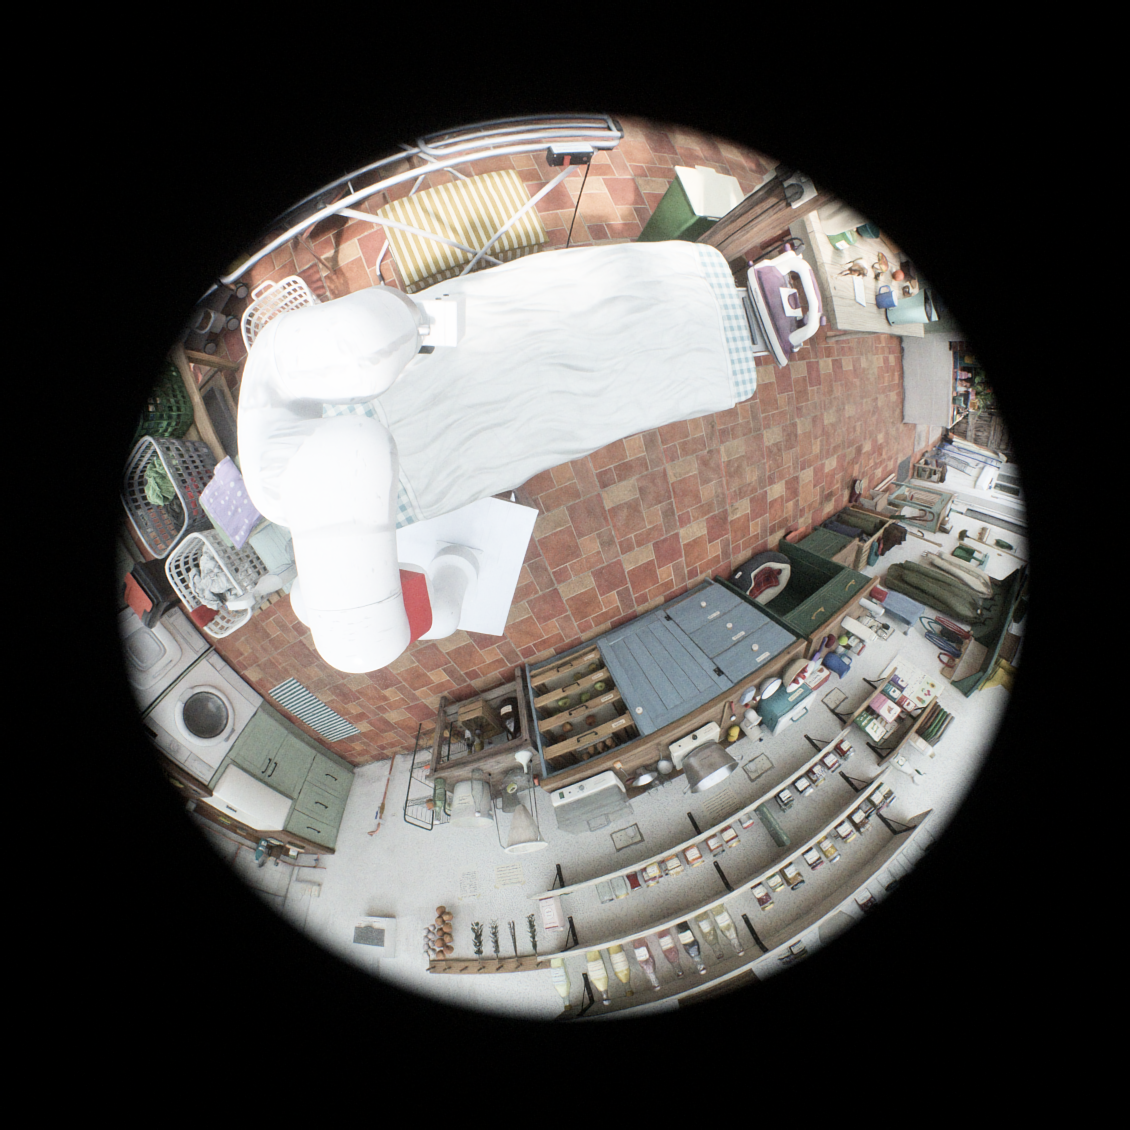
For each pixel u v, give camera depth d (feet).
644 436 4.556
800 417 5.155
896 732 2.732
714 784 3.426
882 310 1.944
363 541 0.493
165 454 1.164
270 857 2.798
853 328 2.024
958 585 3.336
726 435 4.915
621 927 2.241
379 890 3.052
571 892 2.734
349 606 0.488
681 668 4.443
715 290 1.273
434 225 1.579
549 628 5.770
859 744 3.015
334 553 0.450
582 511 4.874
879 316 1.986
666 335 1.369
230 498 1.359
